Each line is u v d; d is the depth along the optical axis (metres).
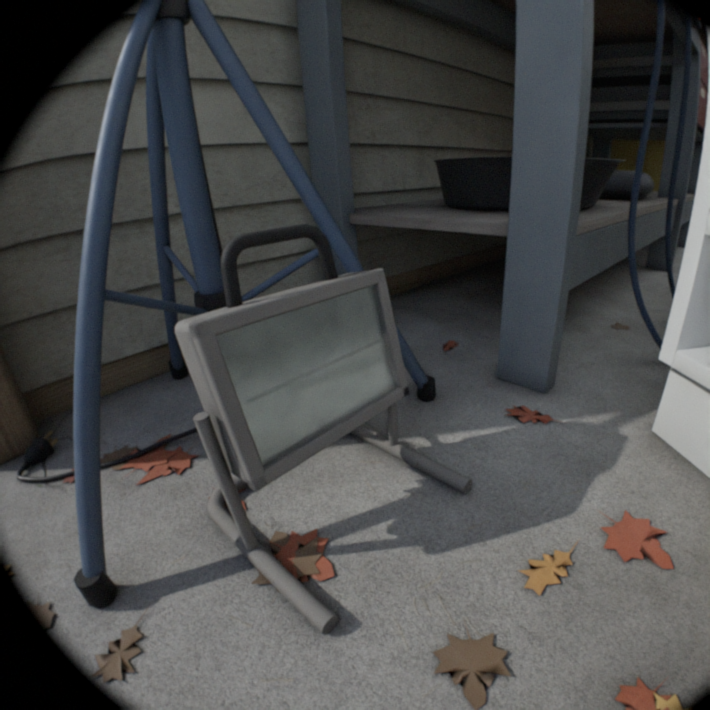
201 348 0.262
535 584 0.327
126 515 0.406
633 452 0.481
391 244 1.083
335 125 0.713
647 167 1.843
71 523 0.390
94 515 0.300
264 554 0.346
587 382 0.645
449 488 0.440
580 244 0.607
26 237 0.497
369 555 0.364
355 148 0.906
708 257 0.387
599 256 0.699
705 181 0.360
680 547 0.349
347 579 0.341
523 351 0.614
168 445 0.523
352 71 0.827
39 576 0.322
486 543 0.372
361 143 0.907
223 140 0.675
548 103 0.457
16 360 0.531
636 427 0.528
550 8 0.408
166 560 0.356
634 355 0.731
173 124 0.360
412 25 0.907
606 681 0.250
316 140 0.755
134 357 0.676
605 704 0.235
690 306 0.410
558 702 0.241
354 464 0.482
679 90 1.092
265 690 0.254
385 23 0.847
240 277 0.790
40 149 0.473
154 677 0.254
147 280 0.652
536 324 0.582
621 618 0.293
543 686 0.252
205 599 0.320
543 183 0.501
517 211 0.539
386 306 0.389
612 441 0.503
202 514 0.411
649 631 0.280
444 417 0.568
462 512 0.408
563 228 0.505
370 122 0.908
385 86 0.902
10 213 0.471
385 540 0.379
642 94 1.210
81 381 0.293
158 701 0.237
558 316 0.562
